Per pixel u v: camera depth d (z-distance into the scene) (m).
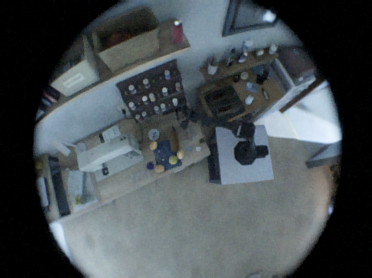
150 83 0.927
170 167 1.179
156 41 0.511
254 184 1.892
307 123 2.066
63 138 1.065
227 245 1.747
